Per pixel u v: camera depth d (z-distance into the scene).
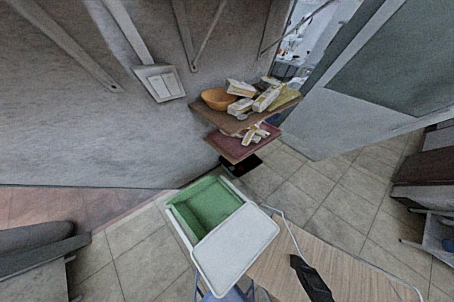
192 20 0.221
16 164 0.244
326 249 0.518
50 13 0.141
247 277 0.880
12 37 0.140
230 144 0.568
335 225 1.122
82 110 0.235
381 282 0.459
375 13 0.601
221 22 0.250
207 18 0.231
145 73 0.220
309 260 0.492
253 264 0.479
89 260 0.909
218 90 0.362
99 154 0.339
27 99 0.184
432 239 0.954
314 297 0.349
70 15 0.149
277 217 0.593
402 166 1.578
